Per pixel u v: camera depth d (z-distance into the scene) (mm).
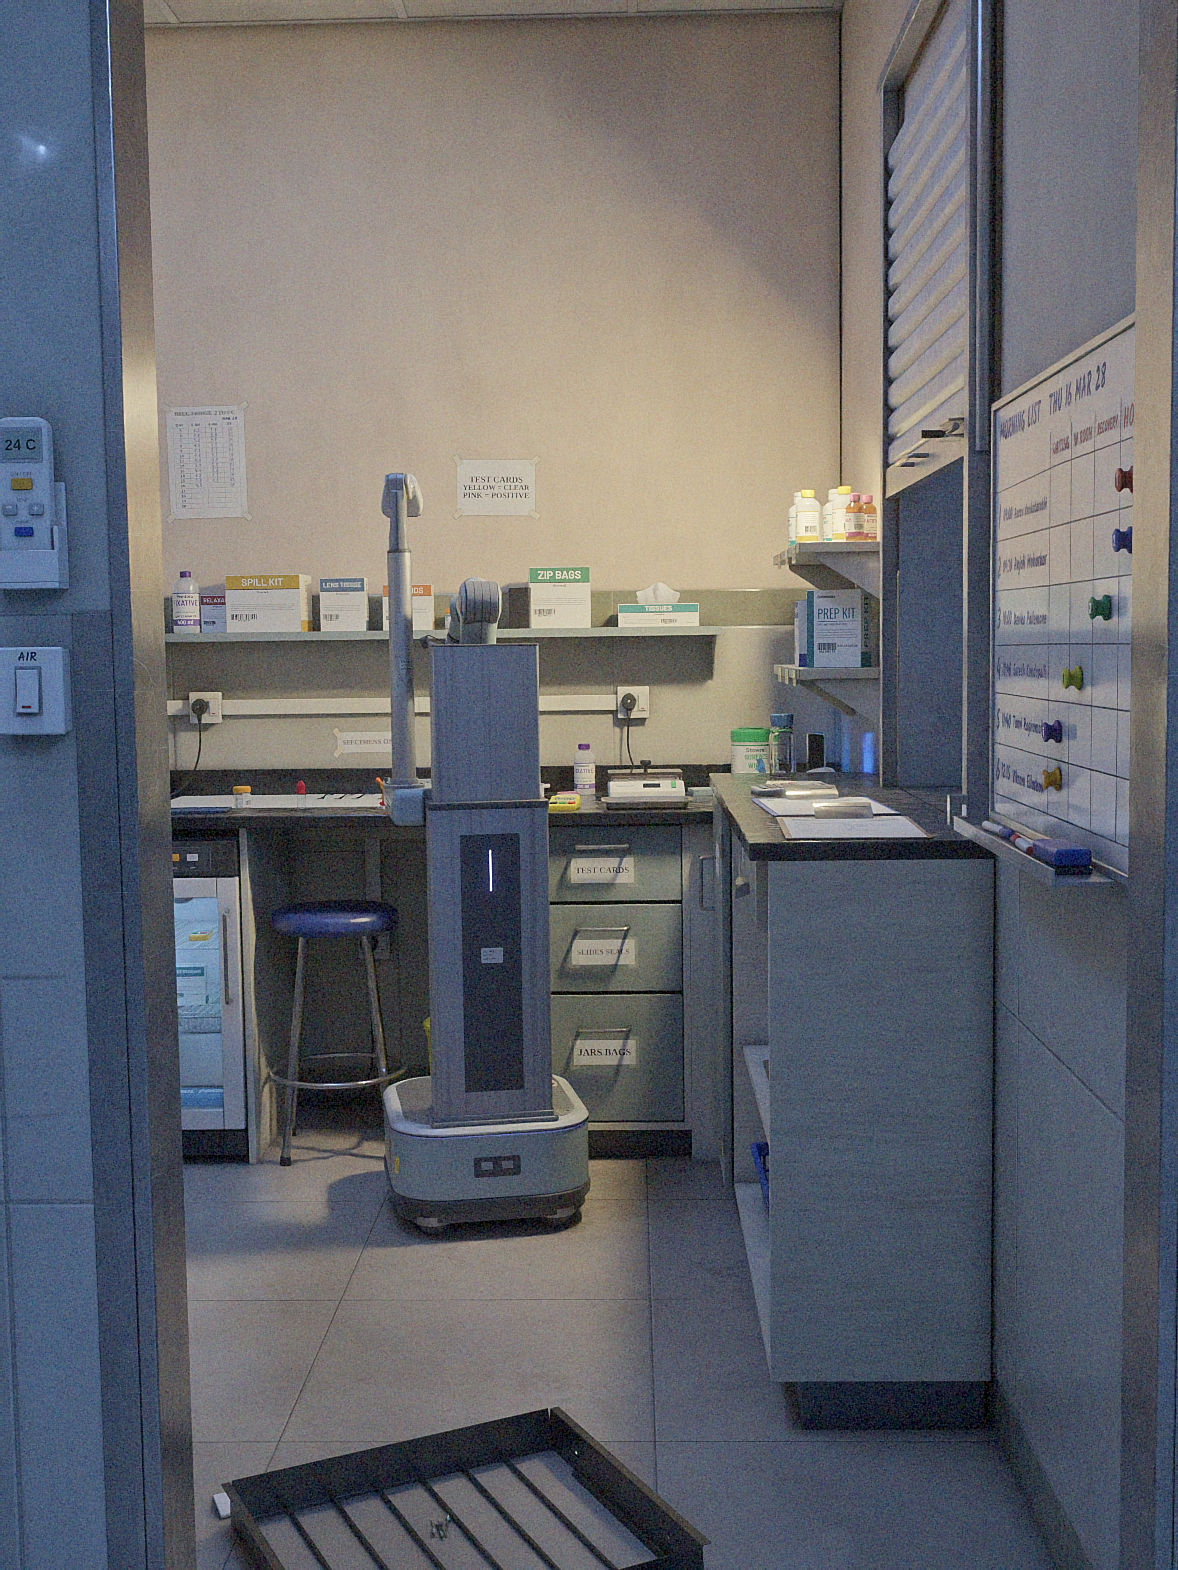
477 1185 3705
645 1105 4239
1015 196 2554
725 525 4685
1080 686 2128
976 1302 2775
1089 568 2088
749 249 4621
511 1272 3518
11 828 1757
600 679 4723
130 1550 1817
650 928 4201
